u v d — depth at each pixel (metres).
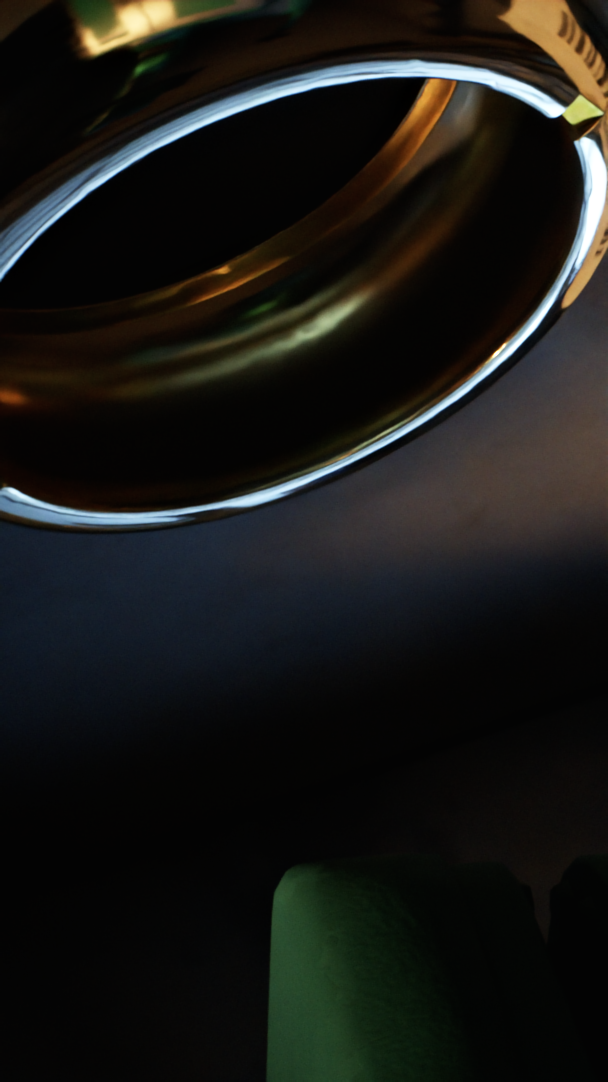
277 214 0.277
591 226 0.248
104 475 0.267
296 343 0.280
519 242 0.271
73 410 0.271
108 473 0.267
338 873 0.130
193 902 0.370
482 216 0.275
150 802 0.368
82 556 0.311
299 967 0.126
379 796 0.383
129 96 0.208
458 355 0.273
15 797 0.350
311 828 0.379
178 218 0.270
